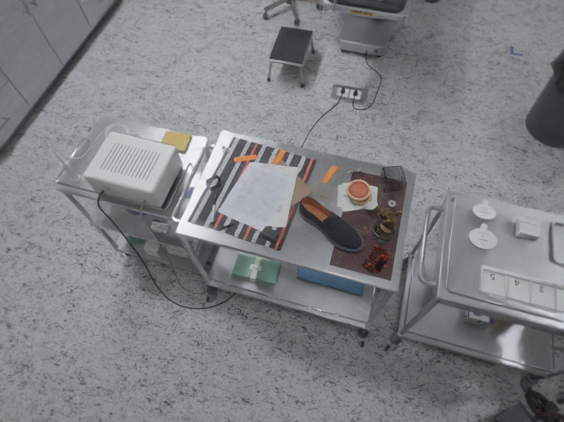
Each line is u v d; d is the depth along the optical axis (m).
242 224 1.661
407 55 3.429
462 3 3.747
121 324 2.369
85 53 3.496
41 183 2.855
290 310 2.394
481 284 1.509
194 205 1.712
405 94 3.215
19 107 2.941
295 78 3.319
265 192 1.729
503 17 3.642
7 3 2.671
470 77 3.293
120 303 2.430
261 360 2.261
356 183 1.678
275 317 2.375
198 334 2.335
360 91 3.225
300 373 2.225
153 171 1.698
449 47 3.467
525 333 2.051
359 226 1.651
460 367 2.230
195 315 2.388
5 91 2.802
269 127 3.073
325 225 1.579
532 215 1.666
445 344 2.029
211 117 3.129
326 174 1.776
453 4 3.743
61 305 2.430
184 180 1.847
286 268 2.235
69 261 2.566
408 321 2.086
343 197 1.717
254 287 2.185
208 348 2.296
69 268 2.543
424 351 2.272
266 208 1.691
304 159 1.815
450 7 3.723
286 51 3.152
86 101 3.226
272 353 2.278
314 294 2.162
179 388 2.198
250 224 1.656
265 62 3.415
